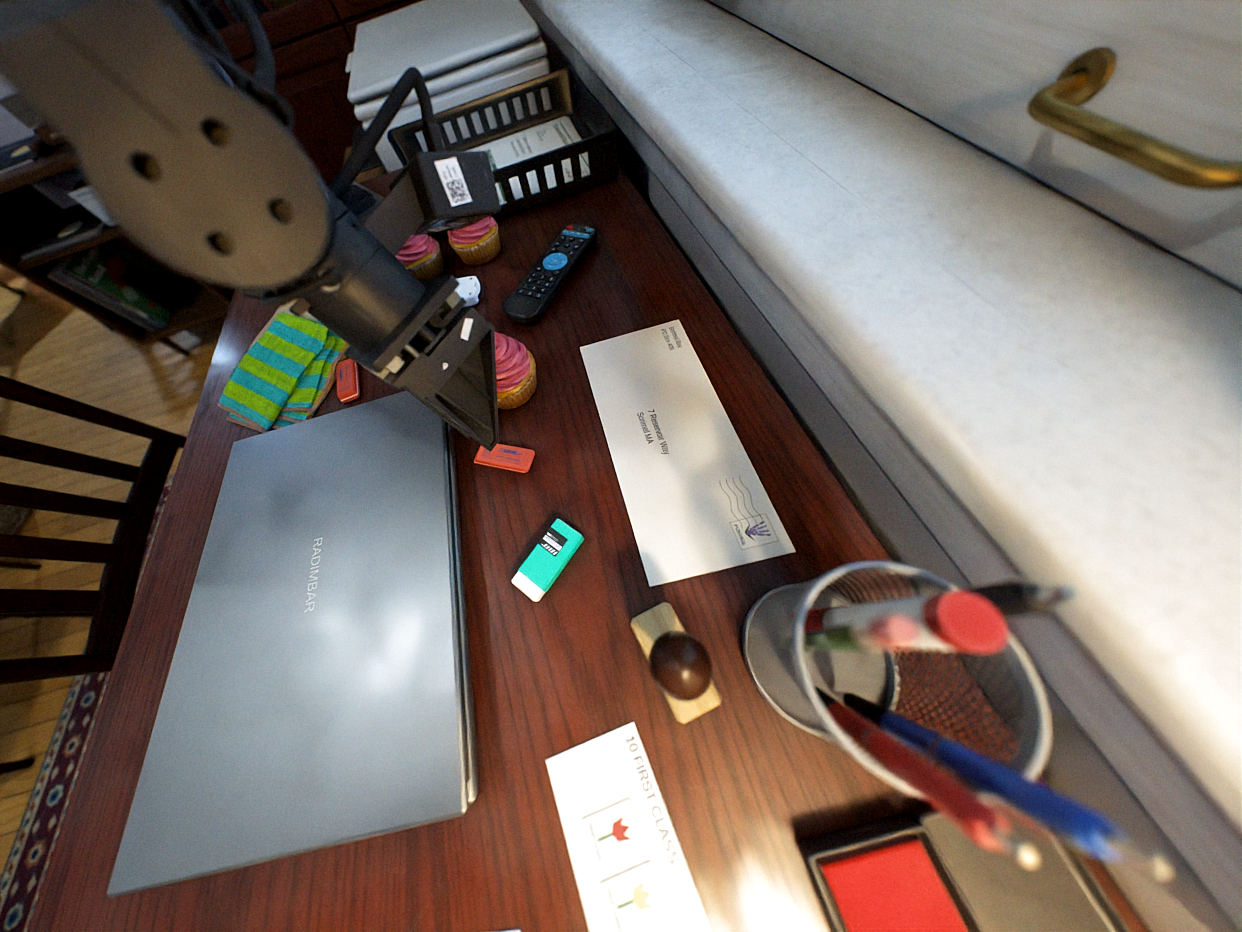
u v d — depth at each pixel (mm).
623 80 362
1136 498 129
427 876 211
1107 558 123
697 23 390
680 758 216
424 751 217
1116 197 178
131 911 228
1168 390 143
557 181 489
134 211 112
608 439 320
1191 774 110
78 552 534
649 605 256
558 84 585
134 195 111
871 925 167
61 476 1557
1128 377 148
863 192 225
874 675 215
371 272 205
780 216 228
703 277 455
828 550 252
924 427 160
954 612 115
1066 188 193
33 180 1141
